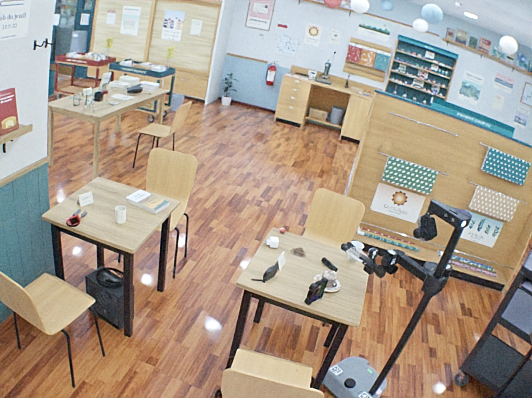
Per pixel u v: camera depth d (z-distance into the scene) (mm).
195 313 2845
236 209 4317
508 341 3020
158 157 3221
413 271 1953
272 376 1906
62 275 2466
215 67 7649
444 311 3323
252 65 7887
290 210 4521
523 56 6179
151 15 7415
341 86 7328
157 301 2873
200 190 4551
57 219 2224
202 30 7351
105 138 5426
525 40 5343
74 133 5411
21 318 2383
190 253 3479
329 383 2361
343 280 2237
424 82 7055
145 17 7473
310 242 2537
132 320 2474
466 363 2447
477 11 4641
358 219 3018
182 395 2192
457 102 7014
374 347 2819
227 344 2637
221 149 5787
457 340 2985
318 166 5903
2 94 1828
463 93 6902
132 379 2213
